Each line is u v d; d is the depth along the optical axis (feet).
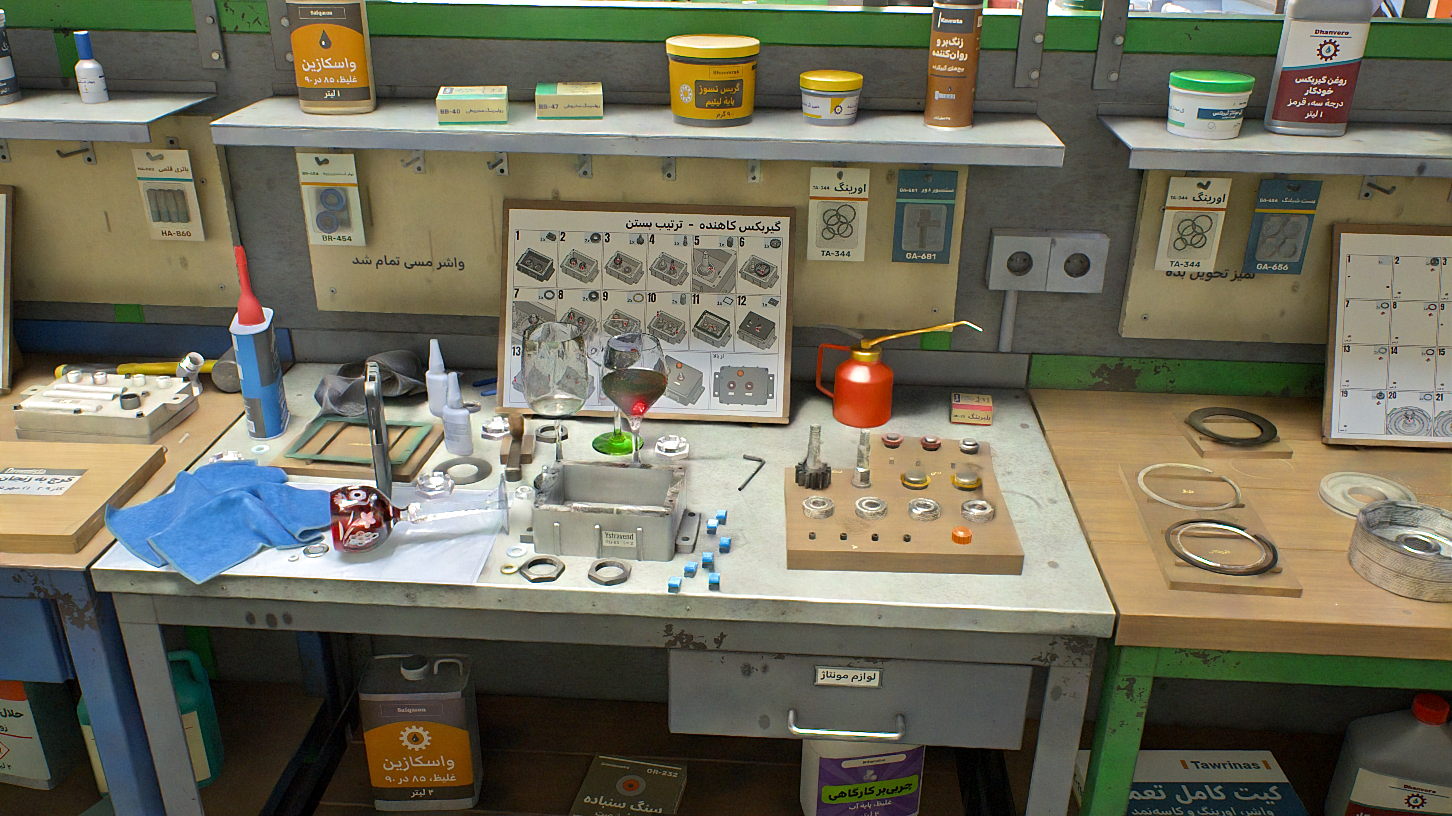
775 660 4.663
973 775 7.213
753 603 4.493
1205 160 4.968
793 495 5.007
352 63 5.264
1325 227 5.759
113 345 6.486
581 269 5.850
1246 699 7.099
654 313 5.837
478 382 6.195
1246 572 4.553
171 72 5.886
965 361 6.232
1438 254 5.649
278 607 4.681
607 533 4.663
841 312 6.091
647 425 5.812
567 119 5.311
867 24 5.583
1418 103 5.600
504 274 5.871
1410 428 5.672
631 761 6.634
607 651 7.227
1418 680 4.511
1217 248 5.703
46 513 4.797
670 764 6.616
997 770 7.206
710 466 5.431
